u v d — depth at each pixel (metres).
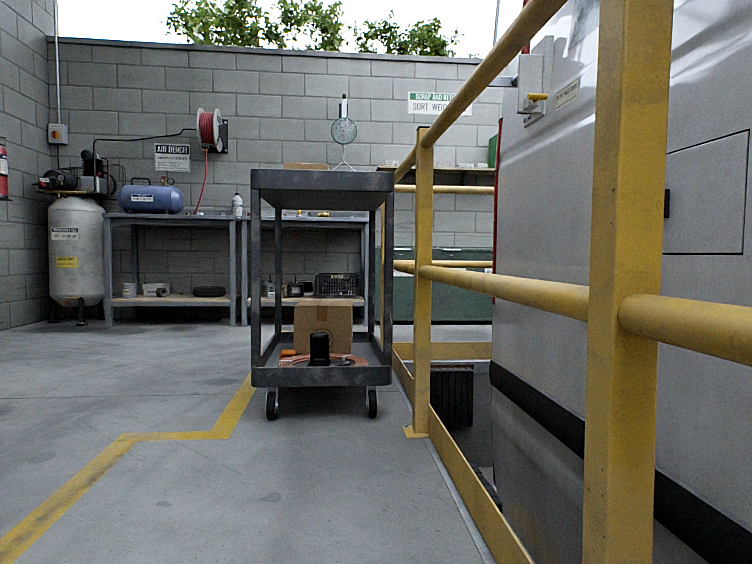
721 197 0.769
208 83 4.434
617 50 0.492
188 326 3.989
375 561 0.977
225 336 3.534
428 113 4.620
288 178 1.705
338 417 1.820
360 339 2.547
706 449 0.799
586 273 1.167
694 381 0.824
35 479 1.319
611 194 0.499
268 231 4.545
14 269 3.861
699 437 0.813
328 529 1.087
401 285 4.144
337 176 1.719
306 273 4.596
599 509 0.520
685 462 0.845
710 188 0.791
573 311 0.587
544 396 1.371
